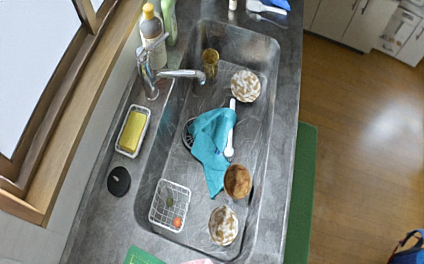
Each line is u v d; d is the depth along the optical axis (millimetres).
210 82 1112
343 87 1949
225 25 1013
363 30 1852
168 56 931
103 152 710
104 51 678
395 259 1294
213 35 1072
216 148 962
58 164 539
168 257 651
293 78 900
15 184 496
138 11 757
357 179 1627
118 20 730
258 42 1021
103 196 712
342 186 1608
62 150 554
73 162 588
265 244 668
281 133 808
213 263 641
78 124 583
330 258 1419
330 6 1820
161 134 852
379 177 1632
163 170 939
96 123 666
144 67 722
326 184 1614
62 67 600
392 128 1801
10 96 454
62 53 597
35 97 531
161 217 873
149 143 785
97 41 686
